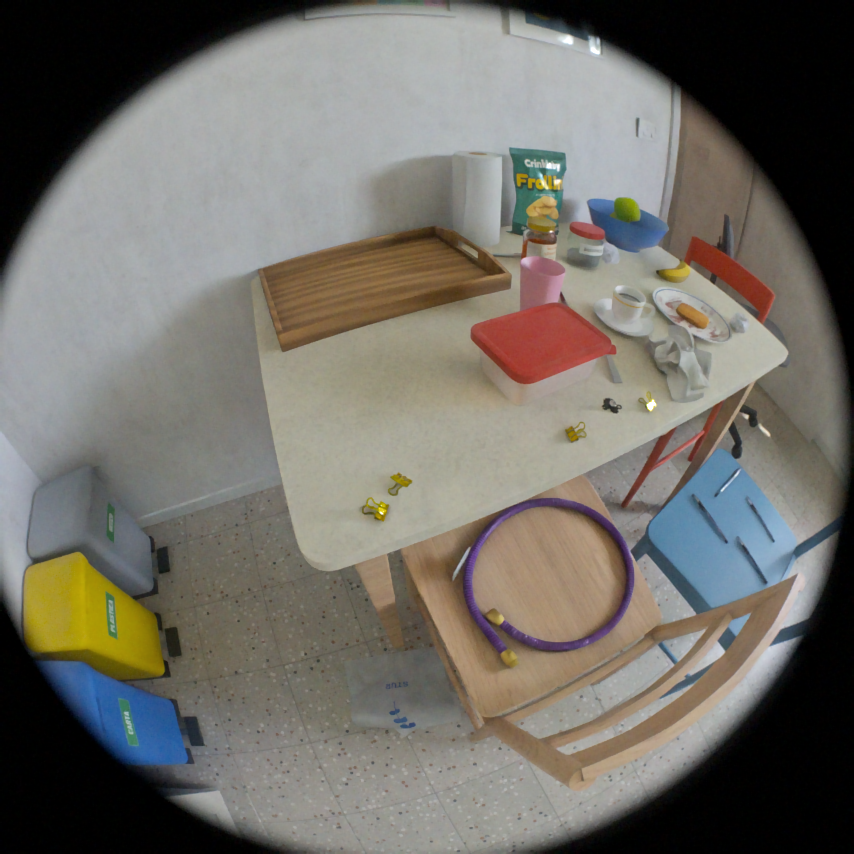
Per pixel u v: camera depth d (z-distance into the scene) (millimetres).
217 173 613
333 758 757
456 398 519
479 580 657
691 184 1570
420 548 704
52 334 647
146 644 835
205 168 592
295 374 567
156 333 810
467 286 661
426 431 484
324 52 481
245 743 764
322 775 718
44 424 782
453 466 449
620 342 593
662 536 672
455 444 469
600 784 626
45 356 669
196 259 734
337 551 387
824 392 1114
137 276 688
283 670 931
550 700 513
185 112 471
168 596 1062
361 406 517
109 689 547
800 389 1286
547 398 513
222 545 1196
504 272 685
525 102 687
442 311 656
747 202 1182
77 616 582
